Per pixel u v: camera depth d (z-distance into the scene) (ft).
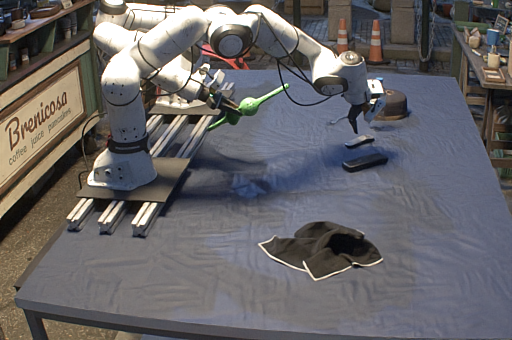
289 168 6.593
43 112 11.530
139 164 5.966
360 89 6.297
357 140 7.074
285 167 6.619
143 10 7.174
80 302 4.588
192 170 6.637
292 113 8.066
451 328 4.149
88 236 5.475
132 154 5.907
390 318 4.309
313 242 5.170
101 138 15.209
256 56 21.431
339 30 20.108
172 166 6.394
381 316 4.337
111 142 5.931
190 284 4.790
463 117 7.795
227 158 6.879
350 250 5.053
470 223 5.421
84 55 13.237
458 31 14.170
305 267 4.925
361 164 6.468
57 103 12.087
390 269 4.860
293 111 8.131
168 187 5.969
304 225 5.307
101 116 14.190
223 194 6.121
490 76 10.774
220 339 4.438
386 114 7.701
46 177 13.082
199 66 7.881
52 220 11.556
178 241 5.366
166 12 7.190
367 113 6.467
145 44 5.480
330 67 6.160
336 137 7.302
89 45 13.364
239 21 5.535
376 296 4.554
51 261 5.109
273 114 8.056
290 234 5.408
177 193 6.174
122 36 6.649
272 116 7.992
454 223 5.438
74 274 4.932
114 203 5.754
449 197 5.880
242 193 6.126
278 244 5.112
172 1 19.900
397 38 21.082
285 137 7.353
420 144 7.046
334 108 8.187
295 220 5.620
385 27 23.545
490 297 4.425
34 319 4.742
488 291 4.495
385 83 9.108
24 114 10.804
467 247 5.072
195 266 5.014
